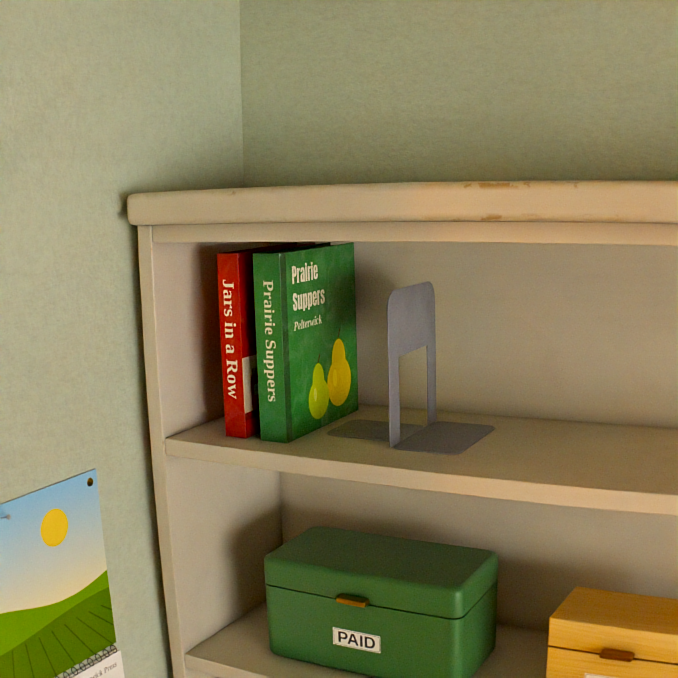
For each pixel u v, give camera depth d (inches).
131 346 43.22
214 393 46.21
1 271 36.02
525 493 35.05
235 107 49.52
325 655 42.74
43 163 37.71
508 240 34.07
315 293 43.19
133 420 43.50
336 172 47.91
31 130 36.95
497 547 46.19
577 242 32.87
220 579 47.07
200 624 45.62
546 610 45.36
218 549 46.86
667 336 40.90
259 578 50.26
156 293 42.06
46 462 38.56
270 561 43.46
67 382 39.60
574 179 42.27
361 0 45.91
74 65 38.83
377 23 45.69
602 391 42.68
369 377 48.27
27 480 37.58
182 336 43.84
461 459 38.27
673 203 30.22
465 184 33.73
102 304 41.38
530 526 45.22
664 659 35.53
